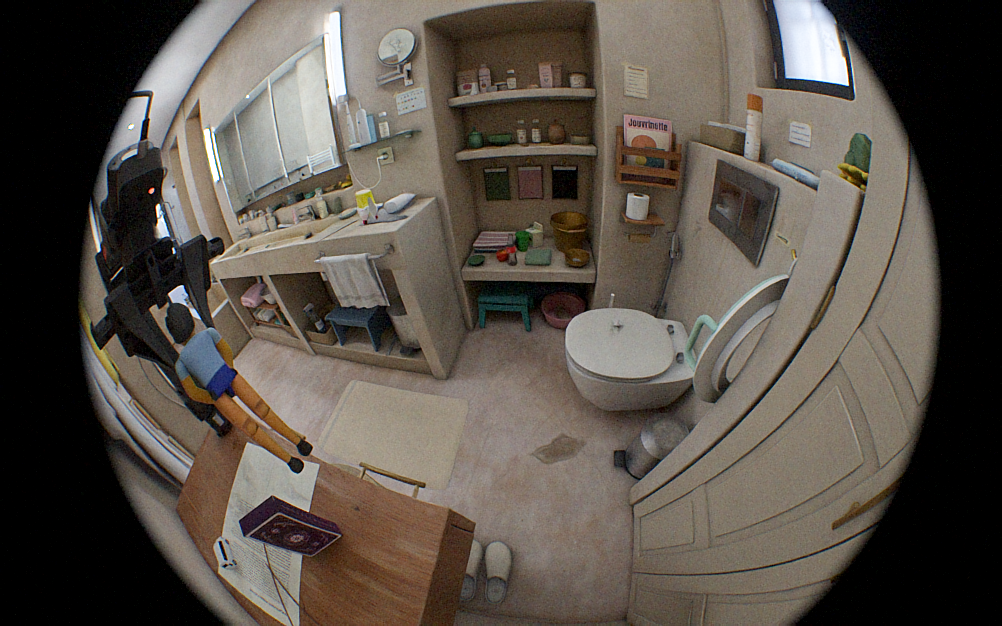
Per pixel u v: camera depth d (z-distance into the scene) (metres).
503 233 1.681
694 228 0.921
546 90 0.998
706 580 0.209
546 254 1.452
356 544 0.200
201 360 0.088
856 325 0.111
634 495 0.789
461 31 0.878
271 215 1.348
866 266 0.093
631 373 0.839
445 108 1.074
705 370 0.408
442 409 1.278
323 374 1.483
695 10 0.436
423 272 1.150
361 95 0.908
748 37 0.338
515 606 0.524
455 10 0.641
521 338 1.649
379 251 0.976
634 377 0.832
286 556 0.151
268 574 0.112
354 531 0.215
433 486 0.953
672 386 0.859
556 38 0.945
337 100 0.873
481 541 0.760
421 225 1.102
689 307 0.989
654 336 0.949
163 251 0.080
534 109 1.235
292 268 1.120
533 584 0.600
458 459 1.065
